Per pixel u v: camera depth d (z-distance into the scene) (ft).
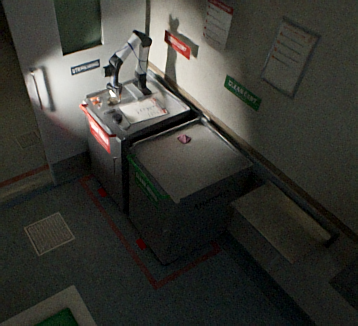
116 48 8.236
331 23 4.689
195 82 7.780
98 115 7.888
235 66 6.531
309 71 5.276
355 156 5.242
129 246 9.401
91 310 8.291
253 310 8.402
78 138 9.691
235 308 8.420
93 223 9.833
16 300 8.390
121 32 7.996
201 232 8.225
